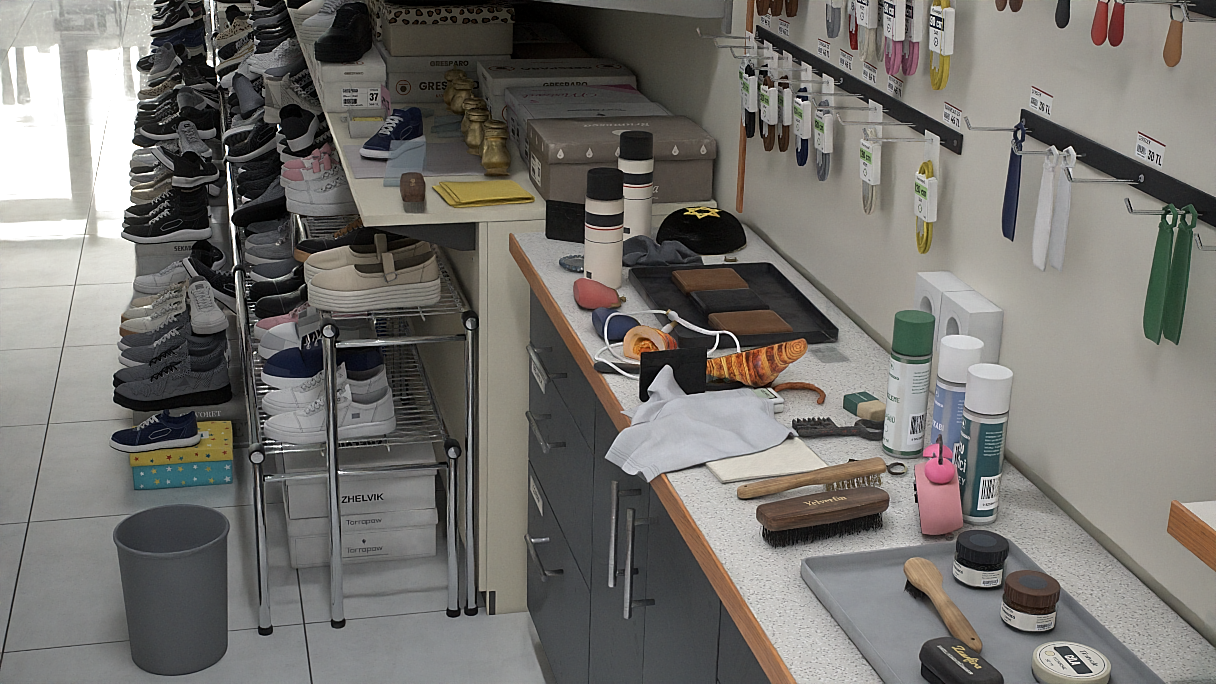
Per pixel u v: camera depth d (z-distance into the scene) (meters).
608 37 4.256
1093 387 1.941
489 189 3.371
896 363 2.160
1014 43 2.084
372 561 3.787
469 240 3.322
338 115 4.024
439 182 3.416
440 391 4.002
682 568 2.196
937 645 1.668
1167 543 1.808
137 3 11.054
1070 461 2.004
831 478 2.059
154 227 5.610
